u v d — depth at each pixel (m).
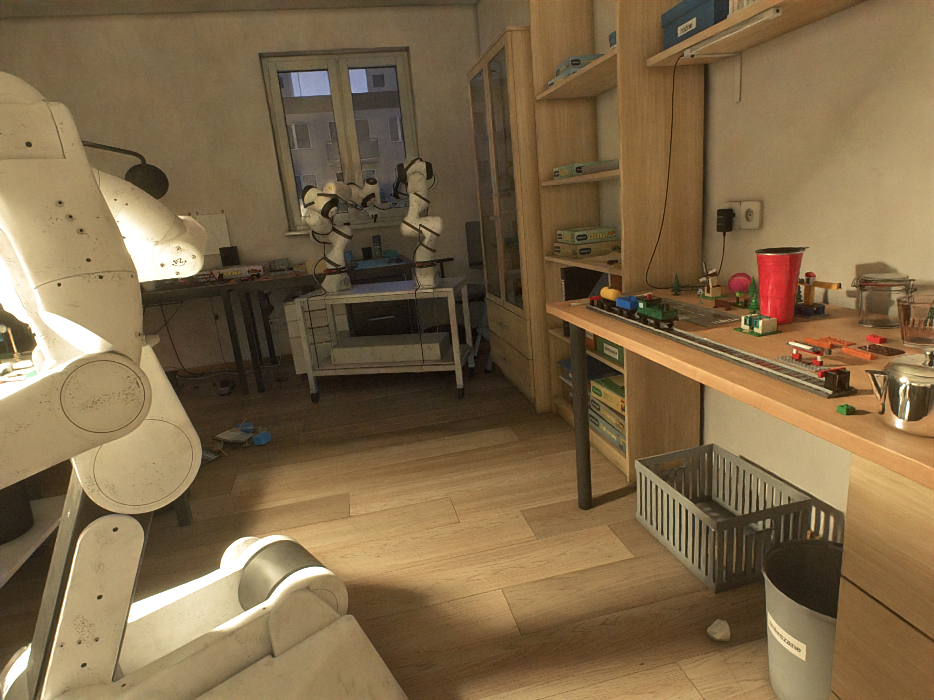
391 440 2.728
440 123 4.372
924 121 1.186
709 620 1.418
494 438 2.634
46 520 1.816
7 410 0.489
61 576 0.785
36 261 0.532
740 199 1.762
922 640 0.720
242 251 4.275
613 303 1.563
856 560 0.804
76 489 0.813
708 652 1.323
